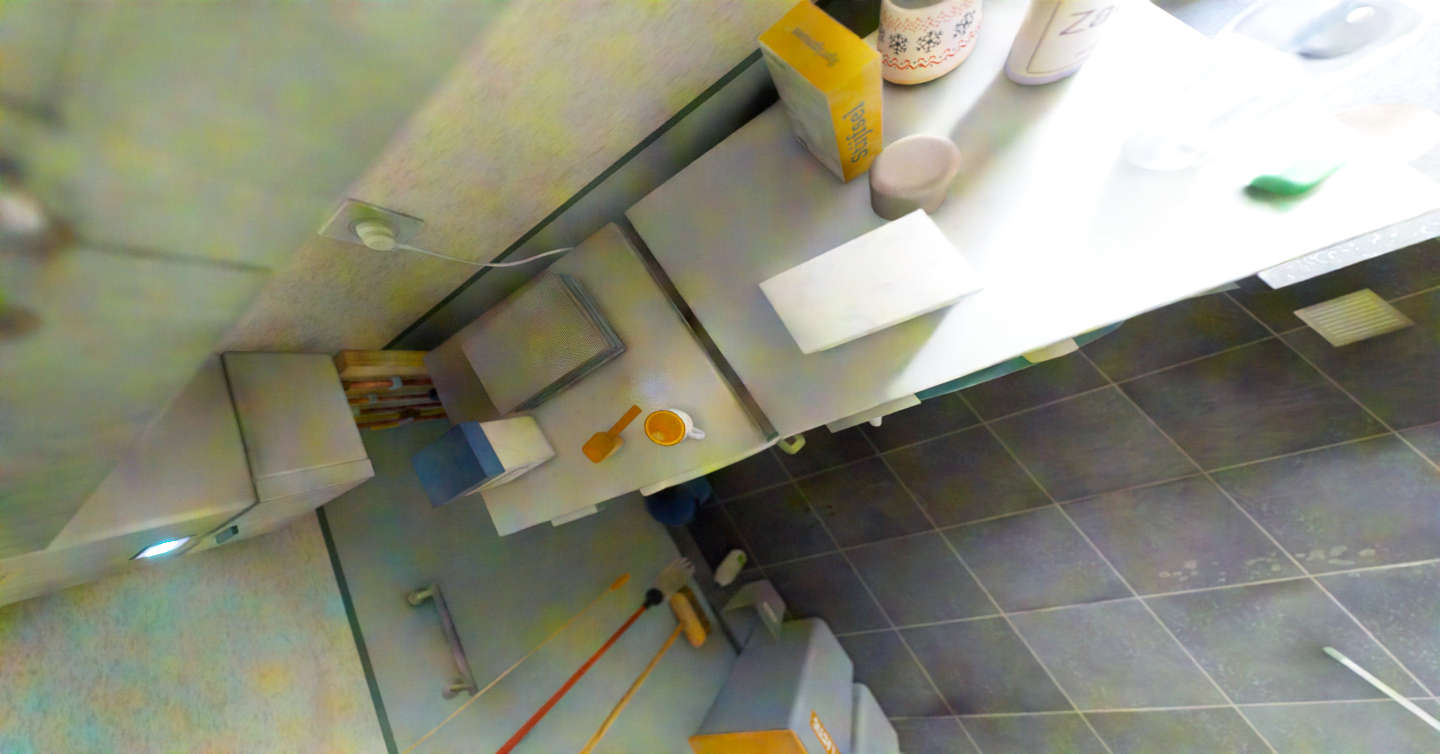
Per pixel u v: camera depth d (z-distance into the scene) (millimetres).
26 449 219
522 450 610
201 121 107
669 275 565
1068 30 320
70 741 560
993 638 1343
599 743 1048
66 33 88
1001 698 1330
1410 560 981
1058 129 379
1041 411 1298
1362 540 1013
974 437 1376
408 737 802
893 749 1380
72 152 103
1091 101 369
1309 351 1056
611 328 586
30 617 594
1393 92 446
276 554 825
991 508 1352
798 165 487
